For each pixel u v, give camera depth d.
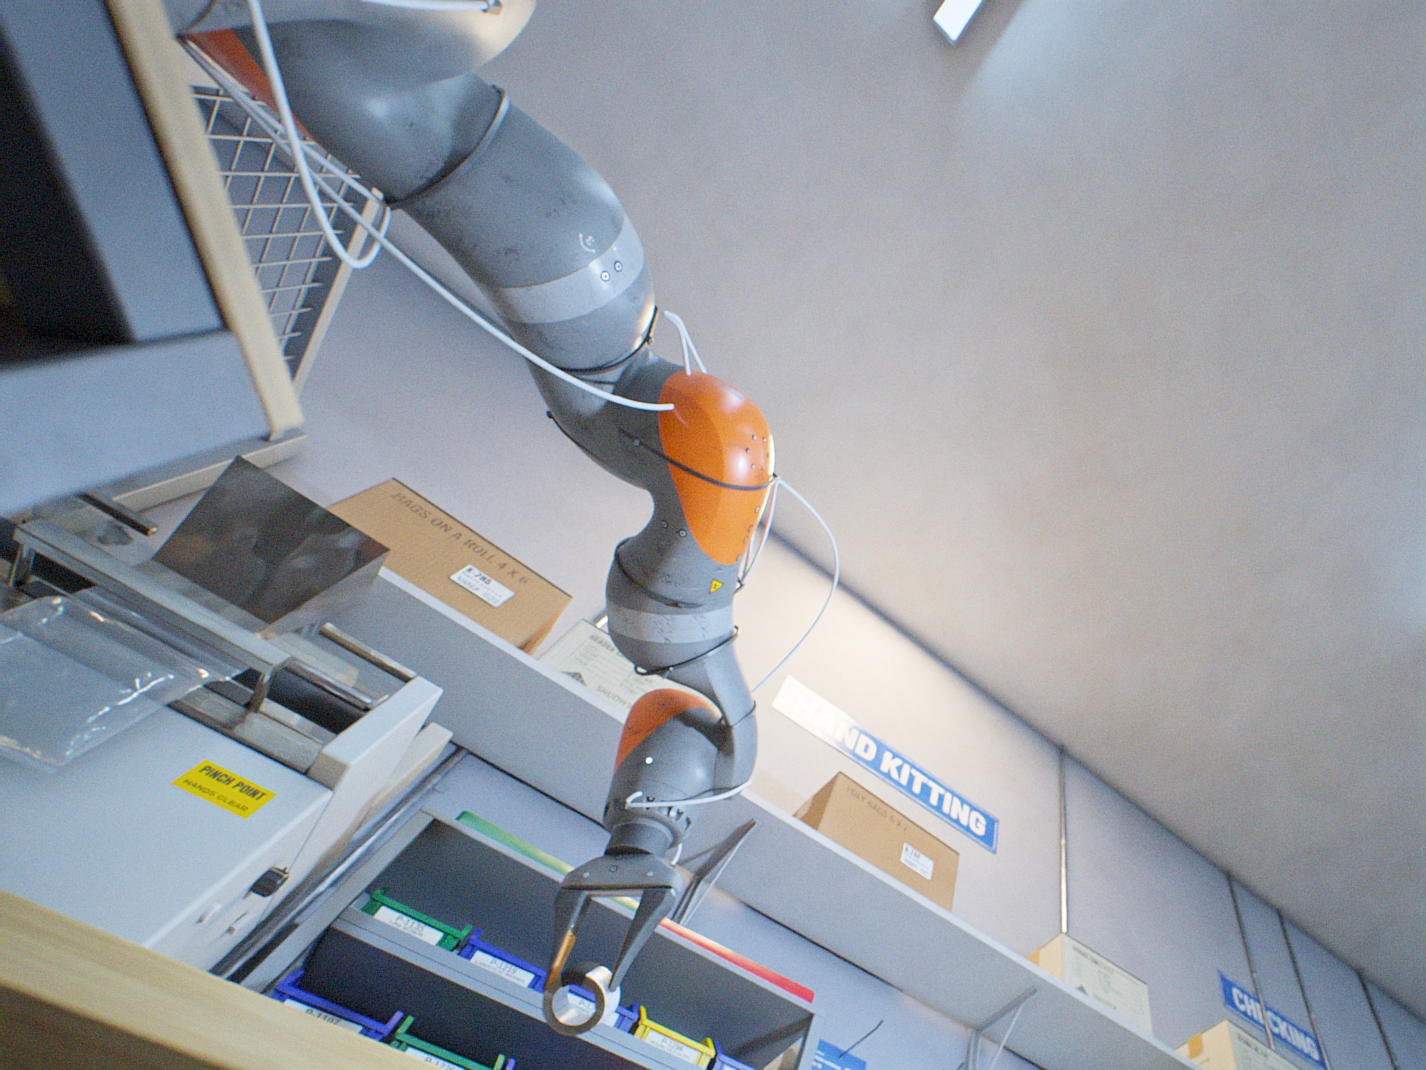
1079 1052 1.828
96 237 0.232
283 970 0.850
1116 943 2.439
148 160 0.243
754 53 1.956
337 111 0.531
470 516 1.744
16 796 0.631
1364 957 3.657
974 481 2.507
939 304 2.246
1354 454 2.464
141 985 0.459
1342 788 3.145
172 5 0.366
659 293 2.231
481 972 0.979
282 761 0.774
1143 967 2.458
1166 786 3.139
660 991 1.236
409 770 1.045
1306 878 3.398
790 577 2.483
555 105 2.010
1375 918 3.525
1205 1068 2.068
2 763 0.637
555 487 1.996
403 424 1.780
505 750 1.384
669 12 1.916
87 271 0.235
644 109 2.014
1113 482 2.509
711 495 0.823
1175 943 2.691
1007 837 2.396
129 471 0.246
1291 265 2.196
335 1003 1.051
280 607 0.816
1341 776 3.114
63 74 0.220
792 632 2.303
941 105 2.010
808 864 1.524
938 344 2.300
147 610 0.721
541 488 1.958
